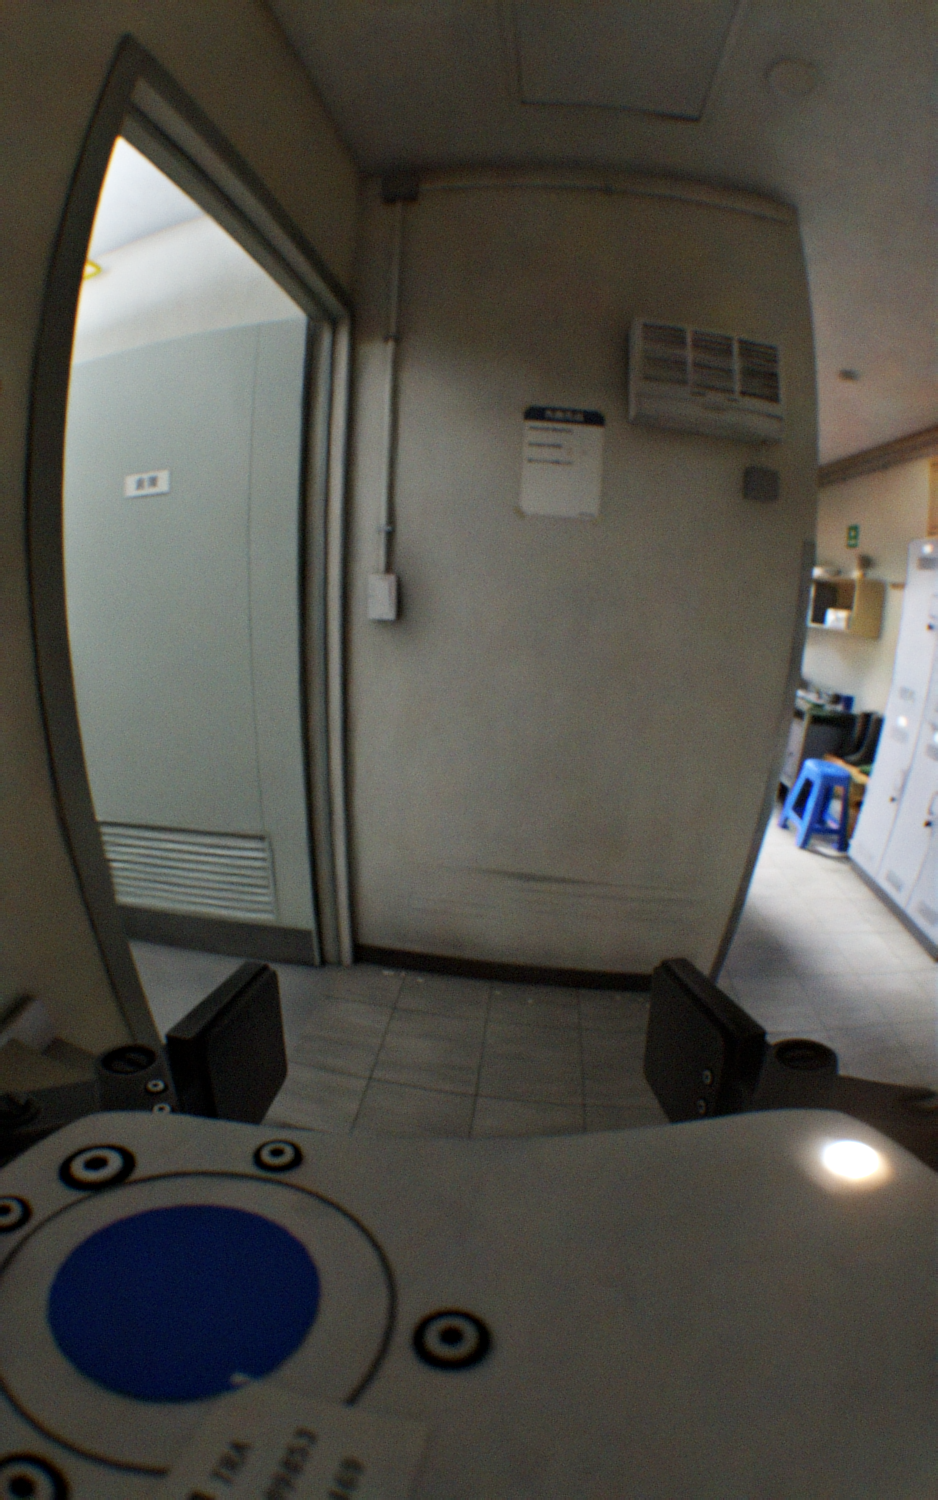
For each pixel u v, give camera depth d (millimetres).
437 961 1753
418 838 1618
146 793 1580
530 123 719
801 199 743
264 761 1522
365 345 1176
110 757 1545
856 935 1853
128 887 1727
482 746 1490
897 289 943
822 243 896
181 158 437
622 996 1653
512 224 987
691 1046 84
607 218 935
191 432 1215
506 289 1066
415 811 1590
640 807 1466
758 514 1153
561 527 1266
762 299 936
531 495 1250
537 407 1170
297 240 763
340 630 1422
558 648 1368
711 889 1508
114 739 1524
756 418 993
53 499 440
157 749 1527
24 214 253
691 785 1419
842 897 2150
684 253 934
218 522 1301
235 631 1400
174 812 1596
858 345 1406
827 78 302
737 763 1374
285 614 1380
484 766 1508
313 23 381
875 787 2200
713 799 1419
